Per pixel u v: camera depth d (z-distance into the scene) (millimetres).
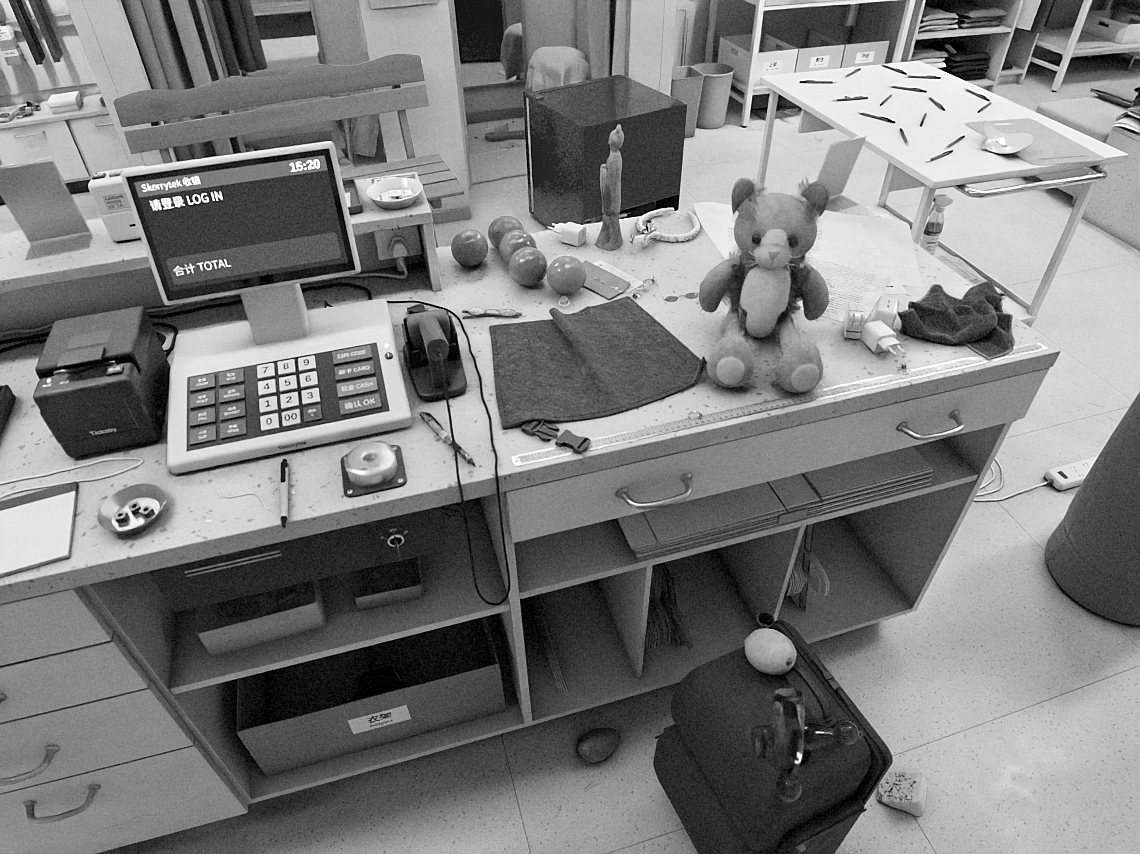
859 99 2491
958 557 2049
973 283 2642
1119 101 3652
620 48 3696
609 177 1455
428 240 1373
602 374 1204
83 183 4041
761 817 1146
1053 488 2236
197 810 1424
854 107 2435
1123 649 1816
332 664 1717
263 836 1536
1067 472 2240
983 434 1460
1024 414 1361
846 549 1944
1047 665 1791
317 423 1109
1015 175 2049
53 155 3865
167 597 1035
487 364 1264
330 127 4491
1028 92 5044
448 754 1665
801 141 4381
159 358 1194
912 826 1523
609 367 1243
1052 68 5017
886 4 4688
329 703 1644
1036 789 1570
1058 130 2267
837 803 1231
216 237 1082
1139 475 1655
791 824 1187
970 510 2178
